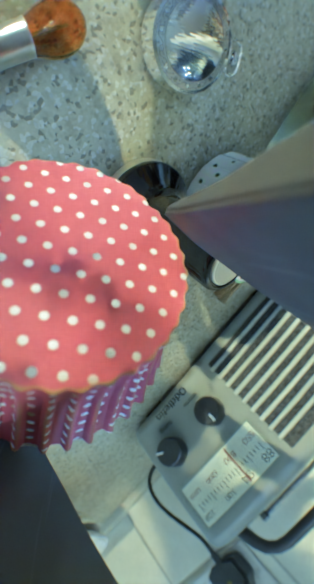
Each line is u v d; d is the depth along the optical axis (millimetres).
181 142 182
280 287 54
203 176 196
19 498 62
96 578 58
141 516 443
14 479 65
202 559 375
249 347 305
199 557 378
